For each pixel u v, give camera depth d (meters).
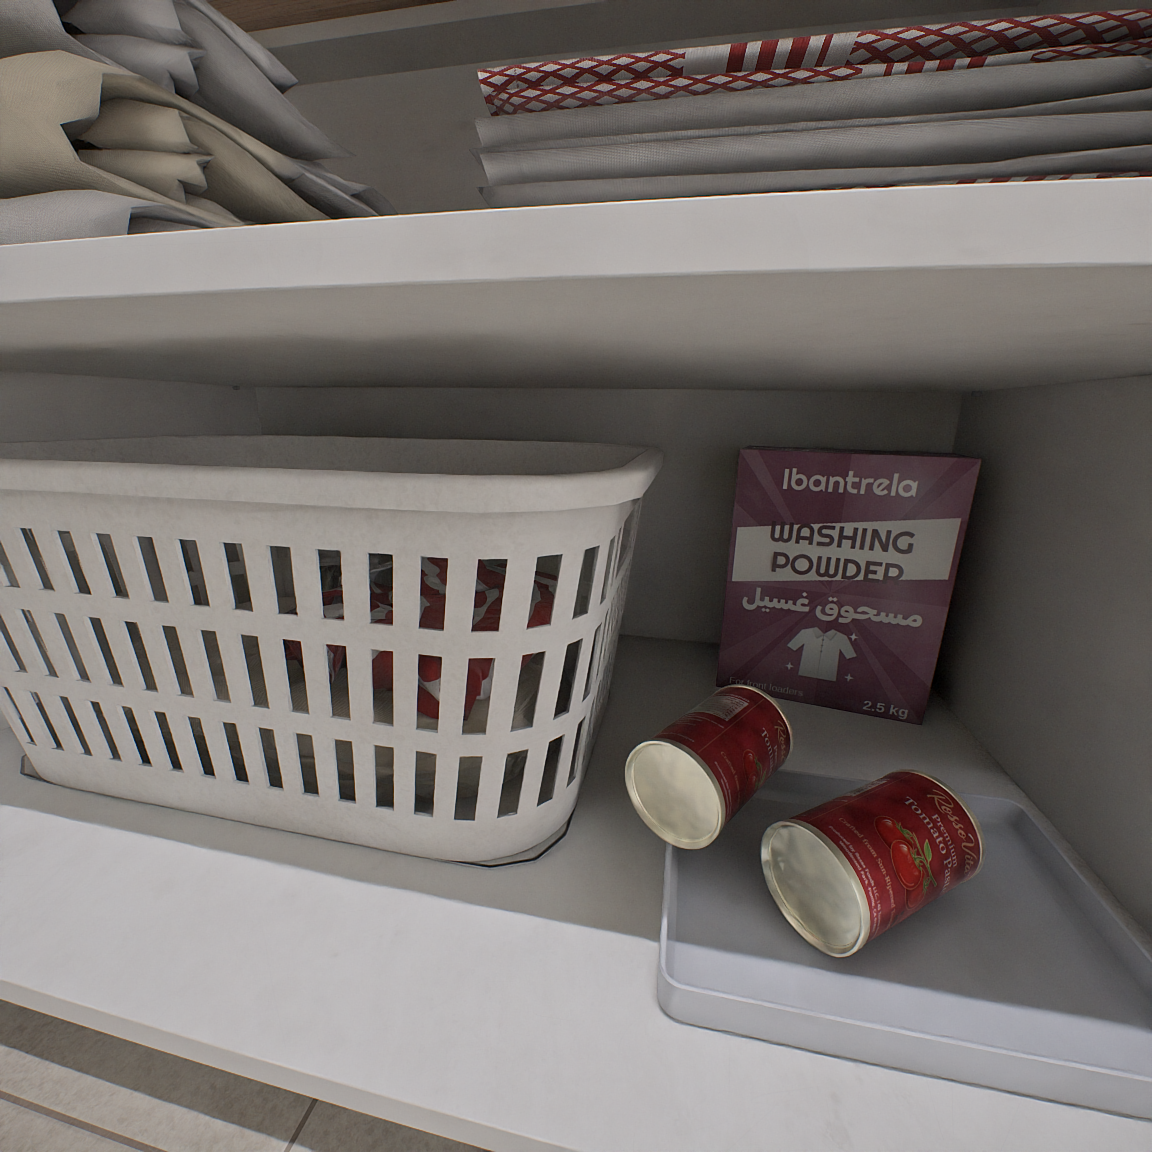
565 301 0.176
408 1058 0.261
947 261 0.129
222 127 0.310
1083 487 0.418
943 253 0.129
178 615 0.339
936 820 0.324
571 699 0.353
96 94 0.255
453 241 0.151
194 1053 0.270
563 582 0.306
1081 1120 0.239
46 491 0.323
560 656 0.328
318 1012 0.280
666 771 0.356
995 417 0.548
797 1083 0.253
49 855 0.375
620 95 0.227
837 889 0.300
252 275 0.165
